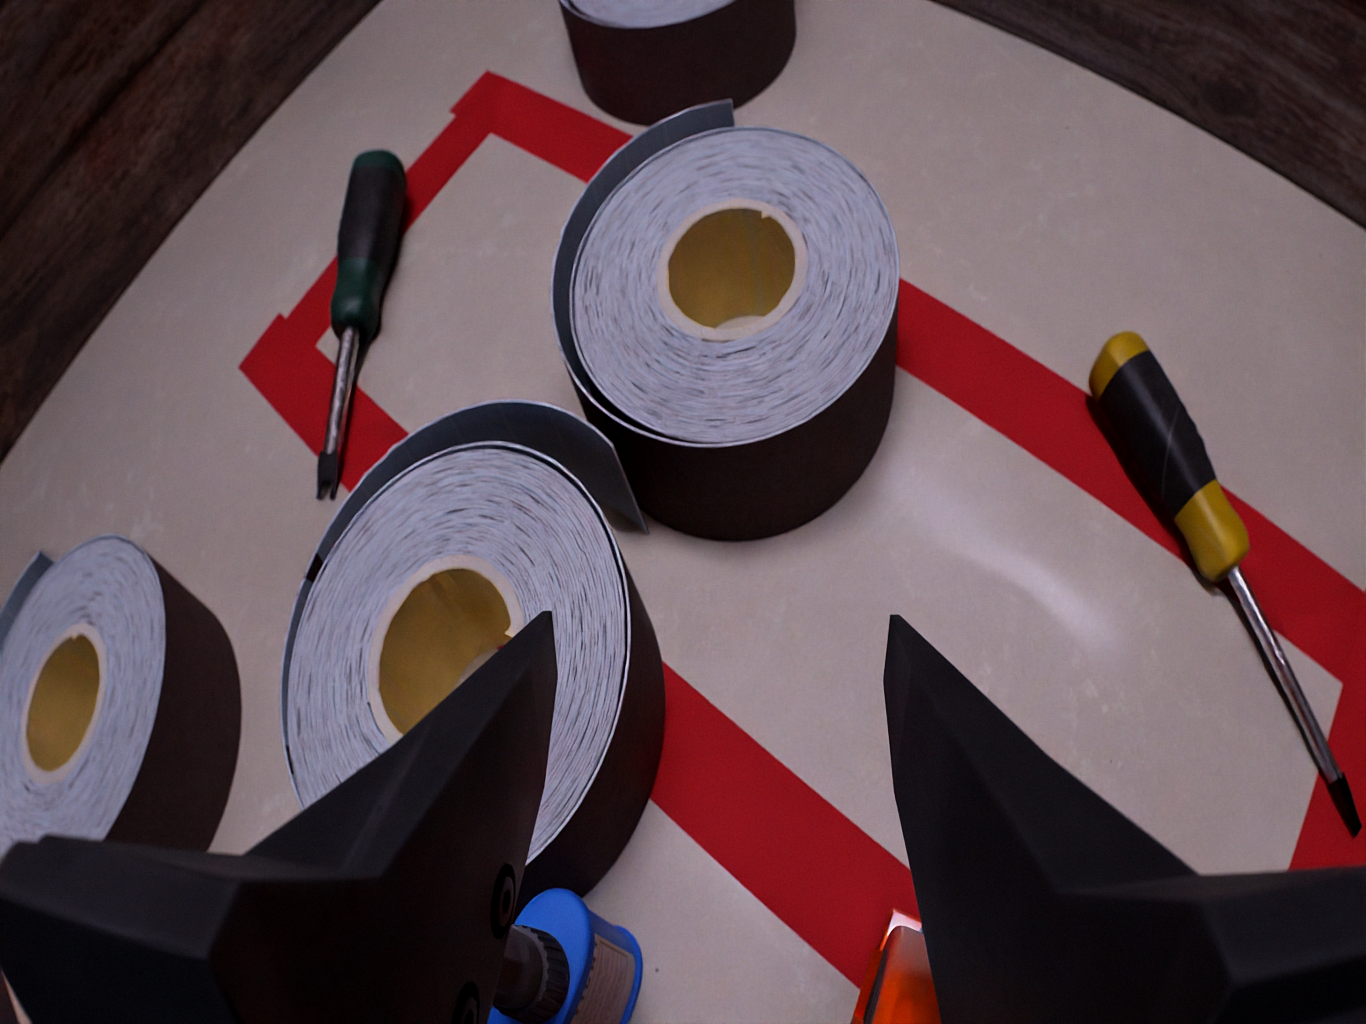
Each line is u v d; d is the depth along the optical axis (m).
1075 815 0.077
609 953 0.209
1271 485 0.259
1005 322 0.312
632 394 0.270
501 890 0.102
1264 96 0.298
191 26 0.430
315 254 0.422
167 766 0.263
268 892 0.055
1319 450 0.259
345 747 0.238
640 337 0.279
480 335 0.367
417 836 0.080
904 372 0.312
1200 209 0.316
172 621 0.280
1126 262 0.312
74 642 0.287
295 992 0.058
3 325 0.398
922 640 0.114
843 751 0.258
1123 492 0.272
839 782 0.254
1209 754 0.229
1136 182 0.329
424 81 0.470
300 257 0.425
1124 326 0.300
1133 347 0.264
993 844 0.082
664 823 0.261
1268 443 0.266
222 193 0.477
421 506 0.269
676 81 0.378
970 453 0.292
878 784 0.251
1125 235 0.318
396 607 0.255
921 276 0.330
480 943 0.097
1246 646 0.239
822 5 0.421
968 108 0.367
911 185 0.352
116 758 0.254
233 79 0.468
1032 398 0.295
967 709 0.097
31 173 0.381
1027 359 0.303
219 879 0.052
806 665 0.273
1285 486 0.257
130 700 0.263
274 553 0.341
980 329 0.313
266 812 0.290
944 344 0.313
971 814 0.088
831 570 0.285
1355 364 0.269
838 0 0.421
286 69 0.497
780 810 0.255
